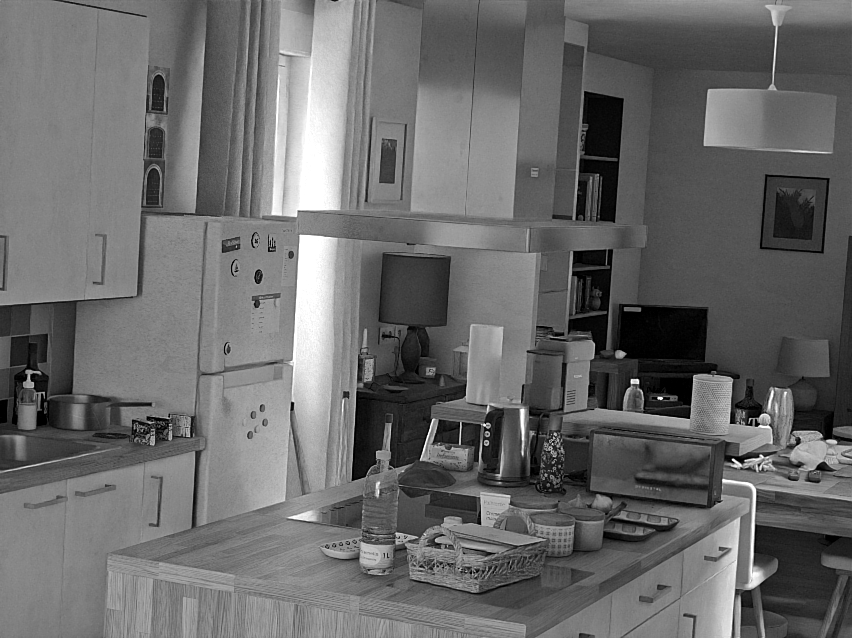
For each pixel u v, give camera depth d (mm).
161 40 6541
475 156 4497
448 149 4527
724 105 6963
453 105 4515
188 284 5897
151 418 5747
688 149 11816
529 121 4508
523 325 8485
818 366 11195
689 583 4886
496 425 5261
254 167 6779
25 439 5658
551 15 4580
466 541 4060
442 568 4010
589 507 4740
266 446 6247
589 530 4426
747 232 11680
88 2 6115
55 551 5198
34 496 5082
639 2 7562
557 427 5220
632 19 8377
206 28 6620
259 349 6140
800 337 11465
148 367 5978
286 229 6236
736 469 6773
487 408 5313
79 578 5321
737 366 11751
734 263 11726
